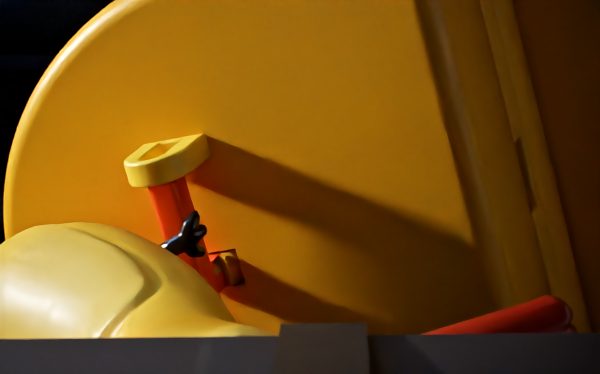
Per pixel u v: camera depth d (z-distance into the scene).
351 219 0.212
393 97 0.204
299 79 0.208
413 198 0.207
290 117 0.210
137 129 0.221
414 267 0.211
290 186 0.214
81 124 0.224
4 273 0.200
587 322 0.246
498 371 0.122
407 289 0.213
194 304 0.178
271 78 0.210
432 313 0.212
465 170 0.203
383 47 0.202
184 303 0.177
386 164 0.207
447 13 0.201
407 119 0.204
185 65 0.214
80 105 0.223
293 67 0.208
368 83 0.204
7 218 0.235
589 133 0.237
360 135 0.207
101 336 0.179
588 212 0.242
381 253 0.212
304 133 0.210
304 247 0.217
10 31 1.000
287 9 0.205
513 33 0.232
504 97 0.221
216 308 0.181
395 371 0.123
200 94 0.215
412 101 0.203
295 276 0.219
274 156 0.213
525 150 0.227
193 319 0.171
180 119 0.217
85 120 0.223
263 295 0.222
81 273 0.191
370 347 0.129
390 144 0.206
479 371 0.122
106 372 0.126
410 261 0.211
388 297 0.214
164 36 0.214
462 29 0.207
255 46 0.209
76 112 0.224
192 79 0.214
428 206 0.207
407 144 0.205
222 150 0.216
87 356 0.130
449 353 0.127
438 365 0.124
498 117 0.216
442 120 0.202
